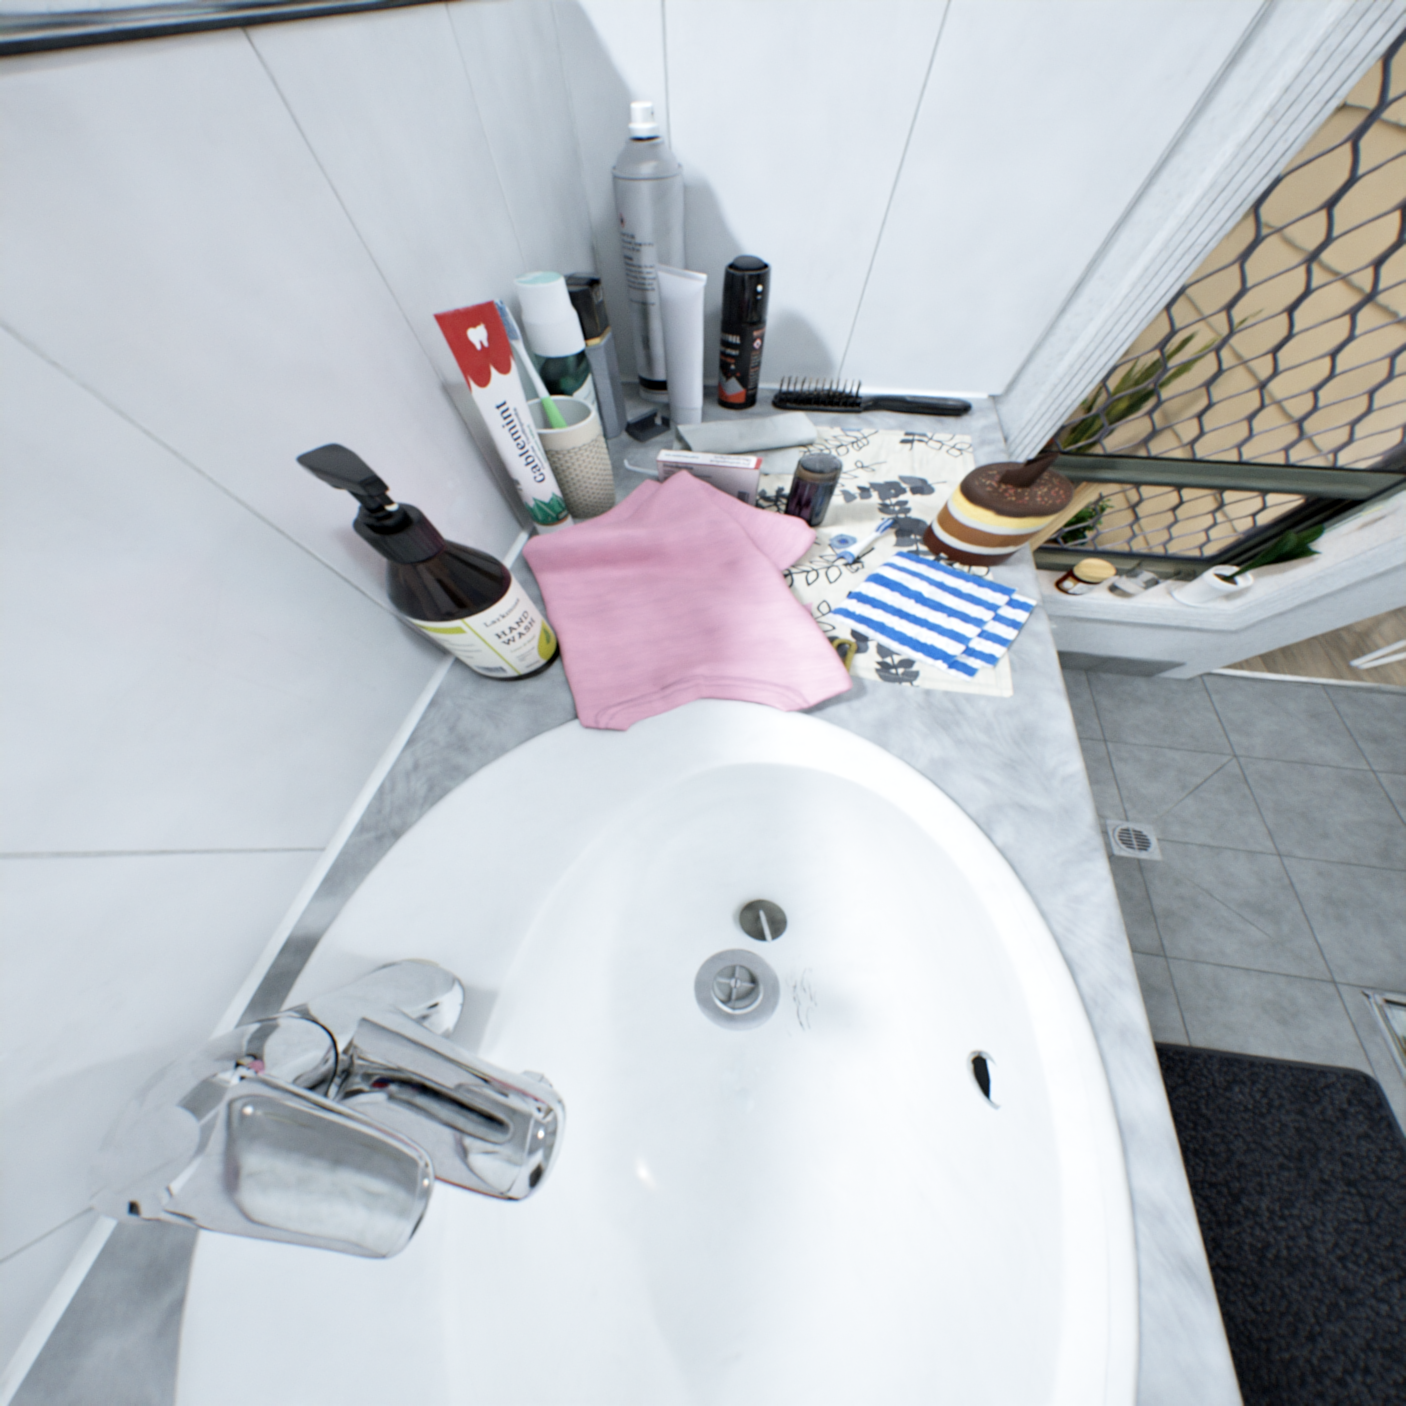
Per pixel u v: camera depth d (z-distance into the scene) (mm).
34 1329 185
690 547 383
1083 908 261
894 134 368
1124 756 1072
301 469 222
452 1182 142
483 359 279
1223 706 1135
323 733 264
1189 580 929
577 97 372
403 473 284
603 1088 297
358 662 279
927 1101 269
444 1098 153
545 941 274
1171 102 336
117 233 149
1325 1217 679
